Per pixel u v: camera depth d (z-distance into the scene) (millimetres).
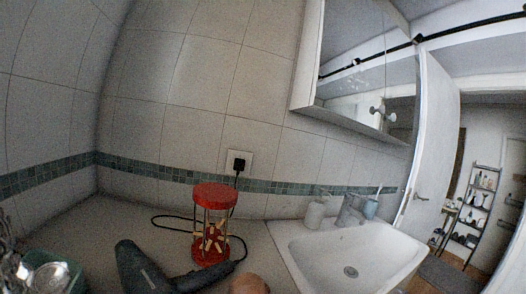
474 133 1007
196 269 257
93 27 202
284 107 515
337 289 351
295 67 506
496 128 649
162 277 156
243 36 443
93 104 309
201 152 462
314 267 459
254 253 355
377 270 417
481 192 802
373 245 570
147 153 412
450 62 550
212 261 277
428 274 823
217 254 303
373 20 405
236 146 489
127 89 365
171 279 172
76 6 115
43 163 141
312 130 556
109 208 320
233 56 446
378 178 721
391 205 825
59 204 183
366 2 388
